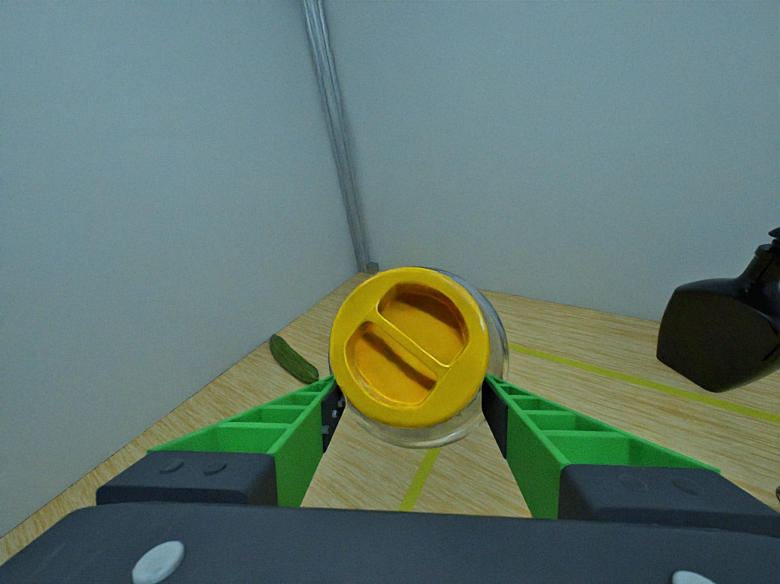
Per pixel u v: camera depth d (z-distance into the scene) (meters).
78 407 0.399
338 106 0.628
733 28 0.332
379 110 0.596
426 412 0.109
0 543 0.361
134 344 0.436
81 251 0.369
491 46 0.449
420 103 0.547
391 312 0.135
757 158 0.372
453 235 0.660
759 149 0.368
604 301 0.563
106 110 0.361
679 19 0.348
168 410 0.497
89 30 0.337
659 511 0.054
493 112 0.494
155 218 0.424
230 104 0.476
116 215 0.389
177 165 0.433
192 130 0.440
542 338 0.534
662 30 0.358
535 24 0.412
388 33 0.514
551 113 0.454
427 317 0.132
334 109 0.620
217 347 0.545
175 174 0.433
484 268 0.664
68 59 0.329
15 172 0.315
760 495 0.305
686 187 0.420
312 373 0.498
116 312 0.411
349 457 0.393
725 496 0.056
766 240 0.407
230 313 0.552
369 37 0.533
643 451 0.075
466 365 0.111
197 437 0.082
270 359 0.582
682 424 0.375
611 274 0.531
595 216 0.496
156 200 0.421
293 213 0.623
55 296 0.359
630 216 0.471
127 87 0.372
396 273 0.124
